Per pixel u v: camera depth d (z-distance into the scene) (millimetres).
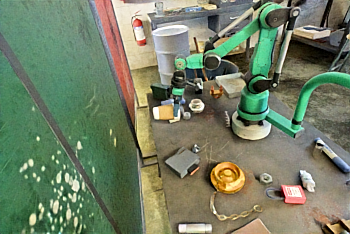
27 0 397
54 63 448
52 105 397
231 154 700
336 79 460
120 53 1799
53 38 473
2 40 296
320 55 3194
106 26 1373
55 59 458
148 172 1690
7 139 263
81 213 418
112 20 1709
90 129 591
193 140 779
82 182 456
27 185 280
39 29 416
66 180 385
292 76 2747
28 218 270
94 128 631
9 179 252
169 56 2567
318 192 555
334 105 2133
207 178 632
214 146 741
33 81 351
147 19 3215
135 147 1514
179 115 749
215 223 518
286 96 2371
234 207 546
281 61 578
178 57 644
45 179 323
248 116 710
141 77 3286
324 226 486
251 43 3821
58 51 485
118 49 1724
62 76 475
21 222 257
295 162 642
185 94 1073
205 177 636
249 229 489
